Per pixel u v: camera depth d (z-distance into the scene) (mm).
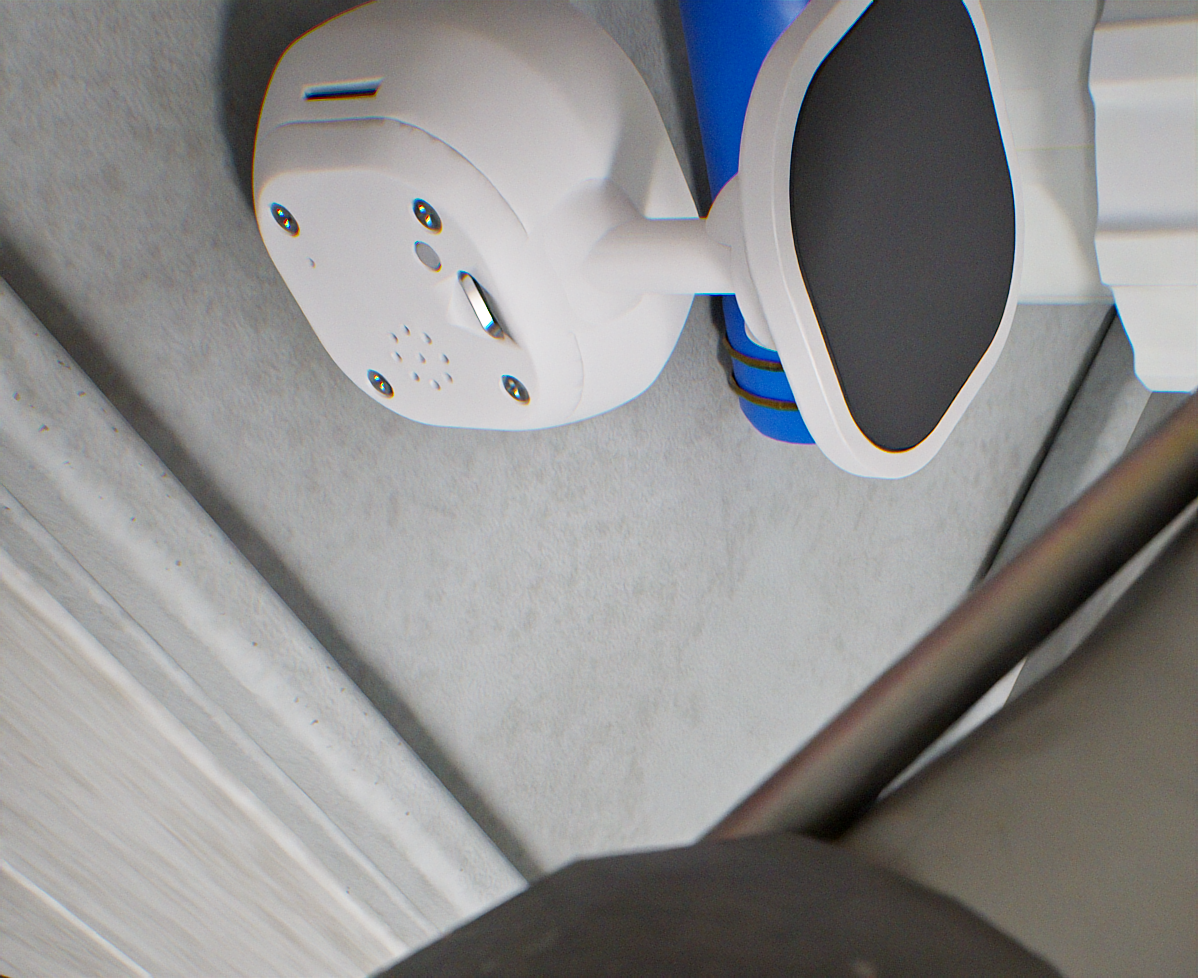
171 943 346
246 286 217
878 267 177
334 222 199
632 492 290
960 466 387
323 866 267
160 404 209
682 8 260
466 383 211
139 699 234
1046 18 320
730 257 177
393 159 188
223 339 215
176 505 196
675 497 300
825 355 172
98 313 200
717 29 255
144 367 207
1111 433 418
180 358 211
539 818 285
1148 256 308
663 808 314
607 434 281
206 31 205
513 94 188
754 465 318
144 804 272
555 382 206
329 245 203
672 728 312
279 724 218
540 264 195
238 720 223
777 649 337
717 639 319
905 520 370
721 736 326
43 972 431
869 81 169
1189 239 302
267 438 224
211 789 252
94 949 382
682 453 299
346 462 236
